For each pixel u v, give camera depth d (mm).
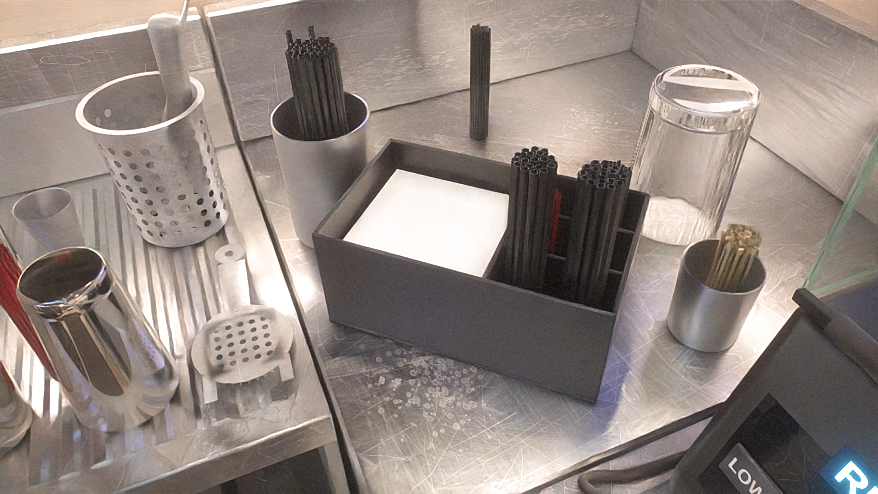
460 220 572
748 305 519
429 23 802
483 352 535
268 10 717
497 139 798
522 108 848
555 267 508
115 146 578
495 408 522
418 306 528
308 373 551
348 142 582
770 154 763
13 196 736
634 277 624
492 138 800
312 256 655
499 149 782
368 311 559
